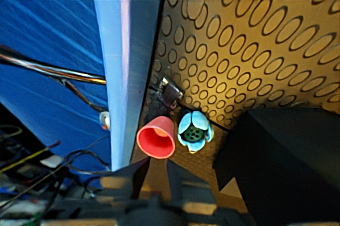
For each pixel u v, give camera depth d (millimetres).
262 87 200
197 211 85
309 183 113
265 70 186
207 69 197
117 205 80
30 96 1537
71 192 3929
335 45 166
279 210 135
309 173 114
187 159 397
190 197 80
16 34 1057
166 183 604
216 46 177
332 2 149
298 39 164
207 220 90
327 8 151
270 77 190
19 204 3025
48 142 2411
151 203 68
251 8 154
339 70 179
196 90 224
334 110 210
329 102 203
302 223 116
